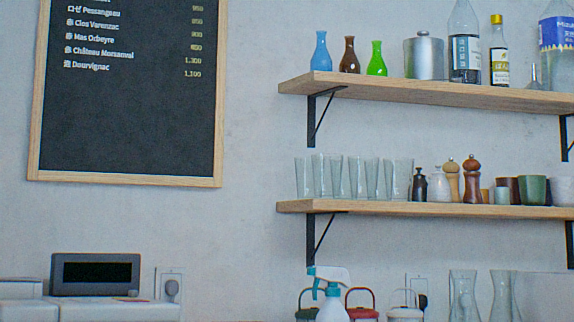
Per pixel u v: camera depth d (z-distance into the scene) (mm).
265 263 2234
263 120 2311
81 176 2093
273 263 2242
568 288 2240
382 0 2515
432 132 2486
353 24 2465
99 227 2105
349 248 2325
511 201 2430
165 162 2178
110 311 1701
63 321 1667
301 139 2339
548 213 2317
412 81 2250
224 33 2297
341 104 2402
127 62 2195
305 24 2412
